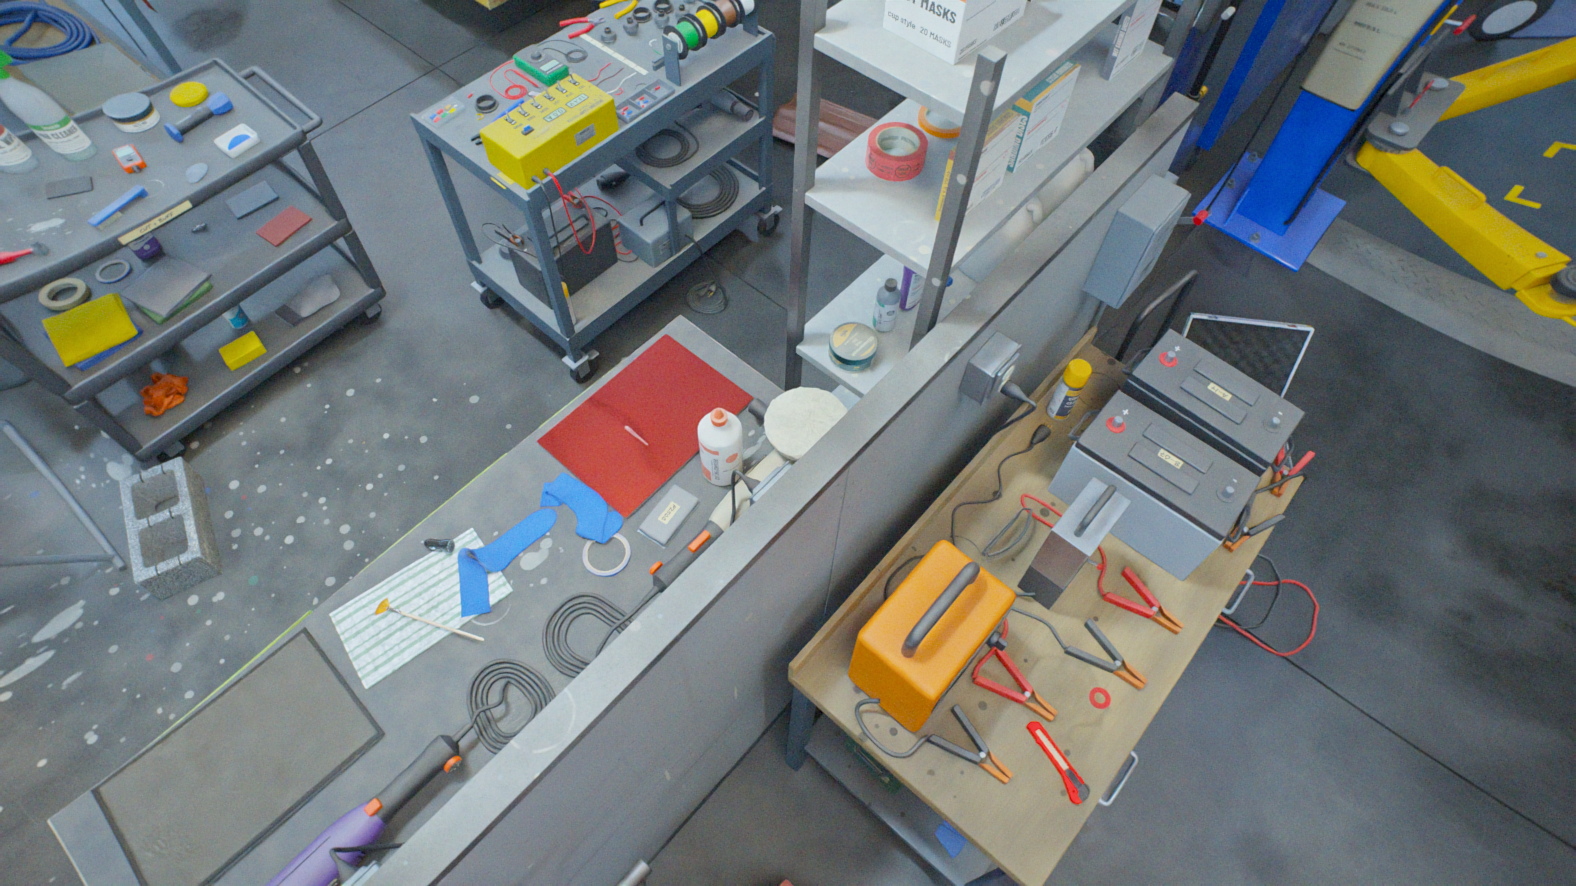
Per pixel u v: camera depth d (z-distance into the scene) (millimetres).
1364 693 2490
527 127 2331
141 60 3789
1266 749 2403
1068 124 1767
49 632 2576
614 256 3042
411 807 1507
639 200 3250
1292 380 3105
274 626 2587
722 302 3283
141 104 2539
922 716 1556
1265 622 2600
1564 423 3009
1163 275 3377
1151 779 2362
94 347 2522
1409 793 2349
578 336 2882
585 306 2967
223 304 2651
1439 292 3297
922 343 1608
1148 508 1752
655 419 1938
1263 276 3380
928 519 1851
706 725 1810
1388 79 2850
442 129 2527
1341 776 2365
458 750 1518
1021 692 1704
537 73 2620
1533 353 3147
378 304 3199
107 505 2806
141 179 2444
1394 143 2900
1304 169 3239
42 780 2361
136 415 2834
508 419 2999
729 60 2660
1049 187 2112
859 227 1606
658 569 1690
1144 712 1682
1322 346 3191
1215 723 2444
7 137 2390
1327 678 2513
